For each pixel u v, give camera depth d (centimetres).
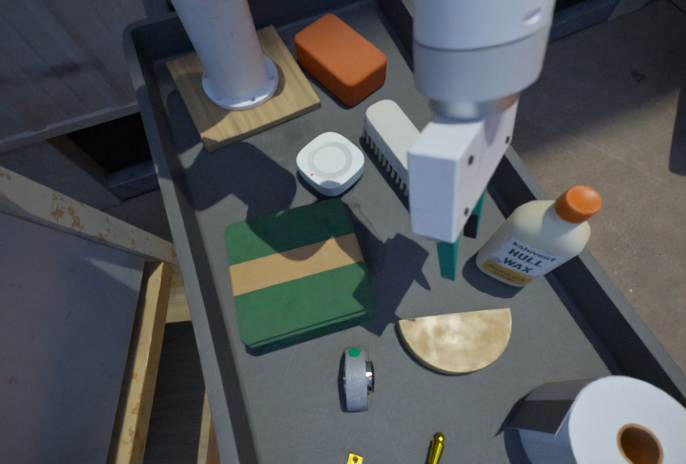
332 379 46.6
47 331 47.8
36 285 46.6
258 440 44.3
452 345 45.1
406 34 66.6
